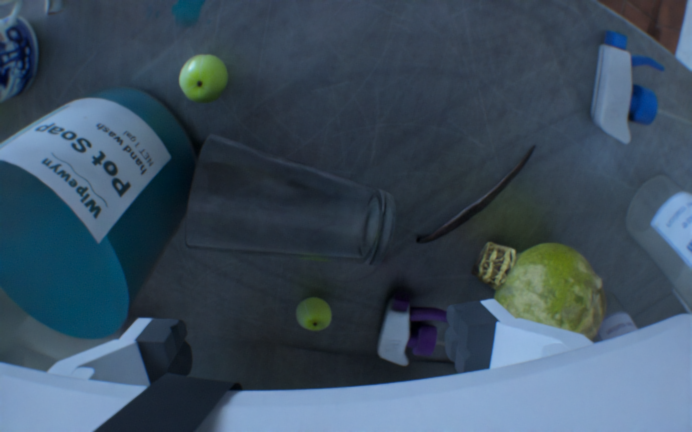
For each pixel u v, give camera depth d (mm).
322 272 374
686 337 52
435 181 321
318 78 272
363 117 289
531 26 244
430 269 374
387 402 52
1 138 277
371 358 447
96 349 79
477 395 51
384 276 378
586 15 233
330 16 246
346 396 54
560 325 273
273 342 433
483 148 303
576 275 279
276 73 269
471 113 287
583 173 315
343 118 290
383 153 306
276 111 285
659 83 257
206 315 409
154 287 386
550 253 298
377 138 299
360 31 252
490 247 333
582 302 270
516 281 307
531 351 83
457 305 105
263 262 366
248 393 56
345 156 307
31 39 217
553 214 340
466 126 293
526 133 295
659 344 53
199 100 251
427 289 389
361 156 308
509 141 299
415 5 241
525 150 304
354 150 305
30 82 241
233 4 237
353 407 51
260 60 262
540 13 237
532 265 300
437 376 439
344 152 305
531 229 350
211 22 244
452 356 106
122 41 244
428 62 265
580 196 329
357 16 246
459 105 283
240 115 286
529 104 280
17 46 202
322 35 254
